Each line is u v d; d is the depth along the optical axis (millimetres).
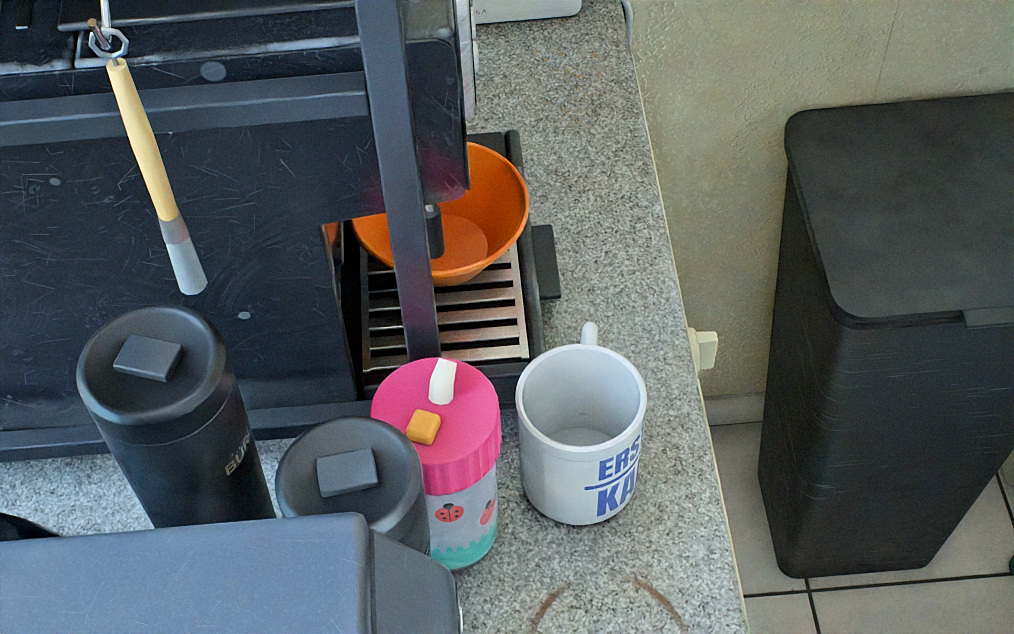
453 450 744
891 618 1756
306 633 424
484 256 943
